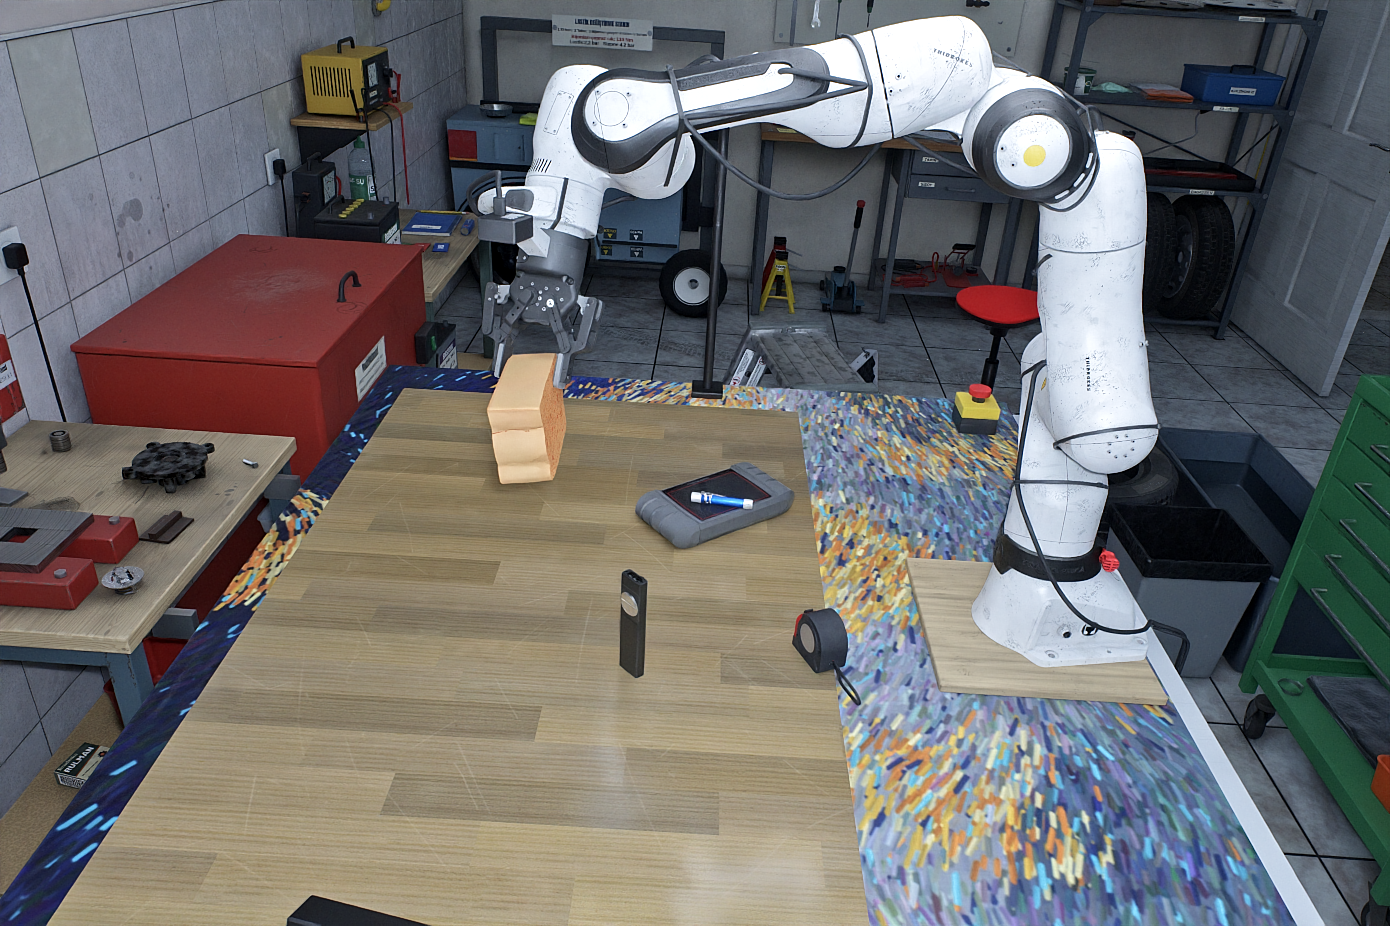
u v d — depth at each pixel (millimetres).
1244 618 2685
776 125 4626
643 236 4709
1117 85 4644
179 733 1133
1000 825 1082
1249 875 1042
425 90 4300
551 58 4886
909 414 1958
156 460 1730
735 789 1105
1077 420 1117
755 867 1017
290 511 1542
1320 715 2291
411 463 1688
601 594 1400
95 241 2088
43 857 983
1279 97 4833
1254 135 4928
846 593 1434
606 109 1006
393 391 1924
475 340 4440
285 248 2530
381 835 1026
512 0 4772
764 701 1229
